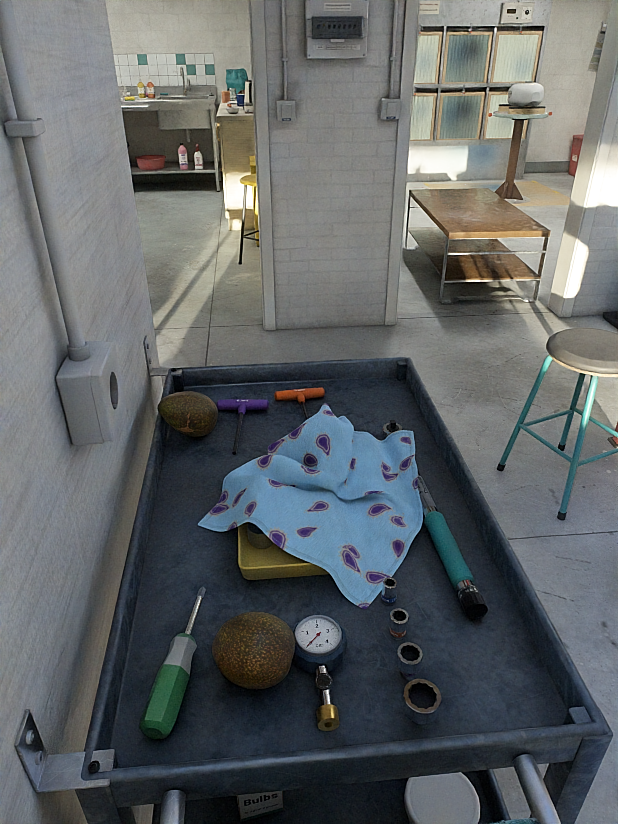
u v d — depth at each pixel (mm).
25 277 541
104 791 508
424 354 3168
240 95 5410
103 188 851
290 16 2689
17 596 486
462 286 4036
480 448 2437
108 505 784
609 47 2951
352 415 1069
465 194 4397
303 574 740
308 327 3470
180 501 872
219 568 761
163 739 575
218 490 893
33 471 535
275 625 596
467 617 694
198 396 982
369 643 665
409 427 1034
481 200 4231
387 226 3213
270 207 3094
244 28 6369
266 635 584
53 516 579
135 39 6329
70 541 625
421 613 699
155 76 6511
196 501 872
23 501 509
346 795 851
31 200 566
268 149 2952
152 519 839
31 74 585
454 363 3078
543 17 6277
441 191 4489
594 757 555
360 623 688
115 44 6335
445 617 694
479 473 2297
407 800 790
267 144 2940
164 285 4090
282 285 3326
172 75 6524
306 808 837
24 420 521
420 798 793
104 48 905
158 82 6542
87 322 733
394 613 666
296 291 3351
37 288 569
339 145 2984
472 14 6204
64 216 665
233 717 593
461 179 7045
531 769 530
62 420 621
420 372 2997
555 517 2083
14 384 504
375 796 849
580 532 2019
